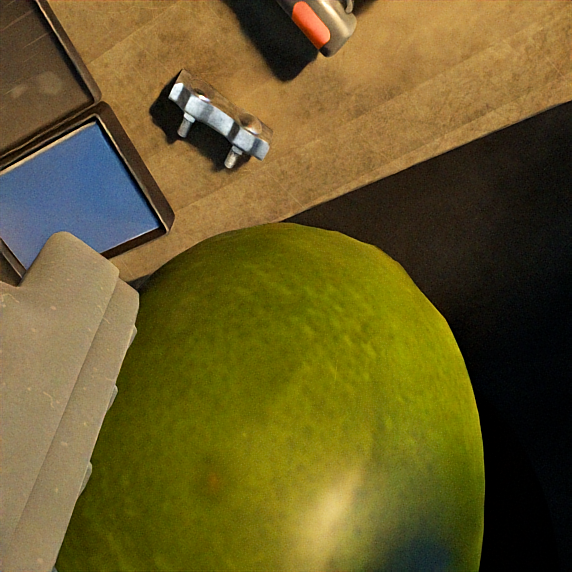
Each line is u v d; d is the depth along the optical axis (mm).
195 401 69
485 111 299
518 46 280
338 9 255
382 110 305
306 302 76
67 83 315
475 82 292
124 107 322
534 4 269
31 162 331
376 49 289
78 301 54
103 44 304
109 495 69
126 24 297
